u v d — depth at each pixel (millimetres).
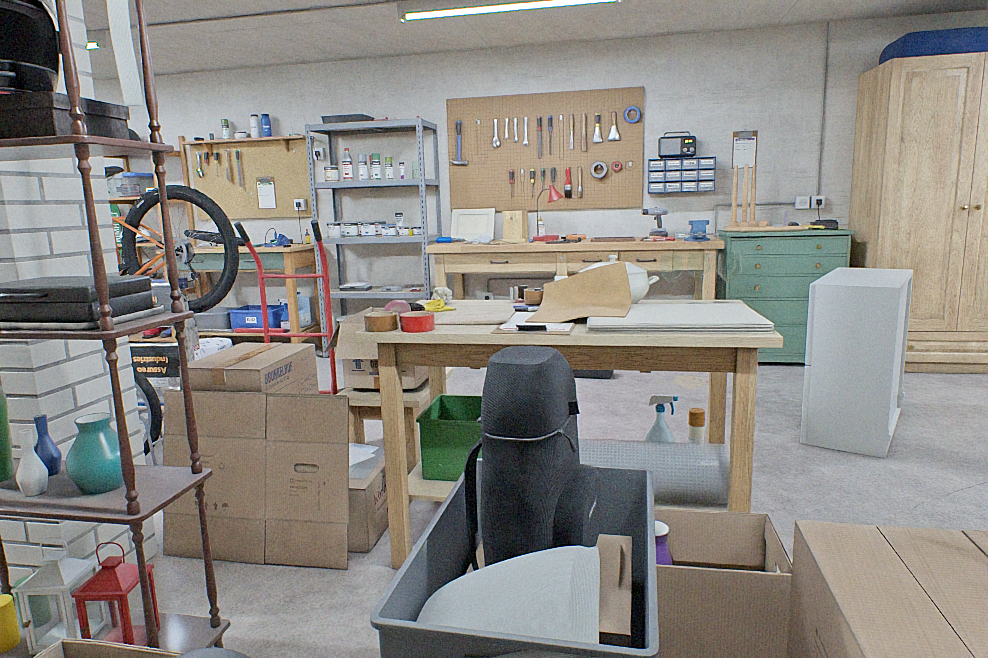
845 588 1070
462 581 1054
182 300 3295
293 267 5002
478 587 1005
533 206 5016
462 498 1359
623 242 4334
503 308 2304
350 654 1732
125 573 1571
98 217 2004
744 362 1784
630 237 4624
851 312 2866
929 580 1087
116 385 1337
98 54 4673
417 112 5078
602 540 1391
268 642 1790
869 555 1166
